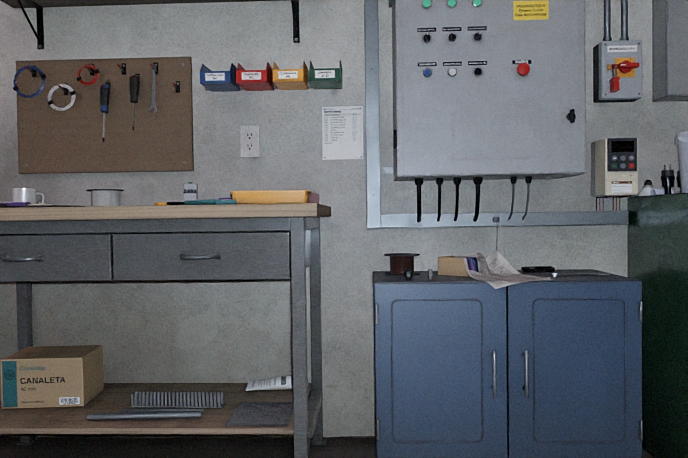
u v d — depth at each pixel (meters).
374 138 2.202
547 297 1.843
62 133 2.285
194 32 2.273
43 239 1.713
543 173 1.965
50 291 2.320
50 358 1.994
